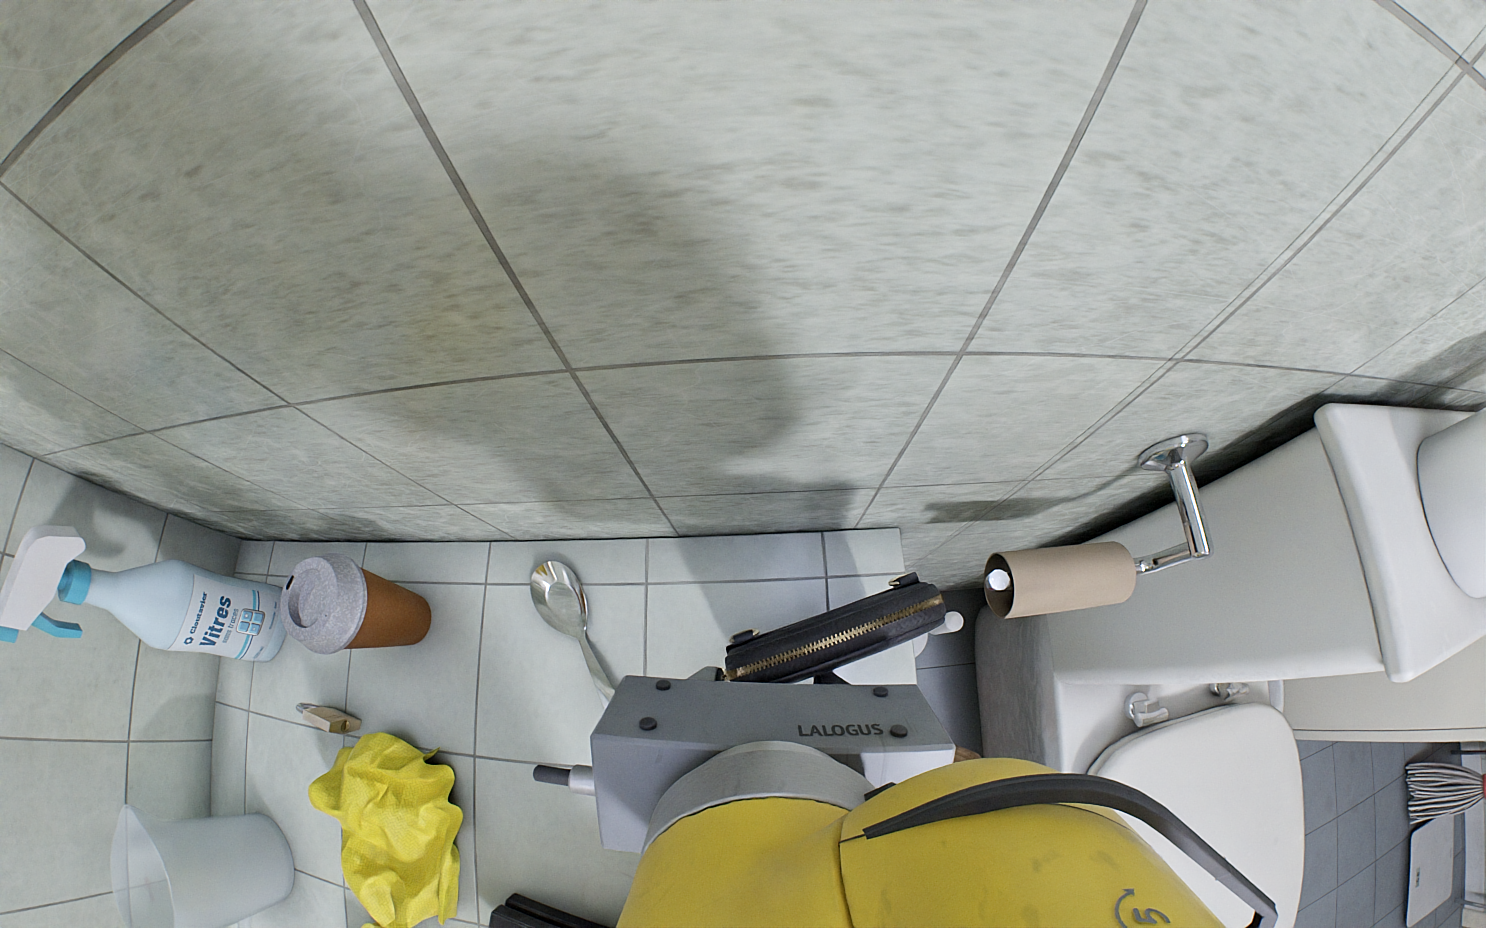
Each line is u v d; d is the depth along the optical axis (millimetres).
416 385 179
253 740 343
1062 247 122
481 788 338
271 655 371
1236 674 249
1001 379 192
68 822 162
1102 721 471
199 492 281
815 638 208
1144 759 411
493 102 81
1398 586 138
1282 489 218
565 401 200
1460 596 129
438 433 220
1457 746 609
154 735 275
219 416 182
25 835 122
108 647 247
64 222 66
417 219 106
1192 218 105
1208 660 275
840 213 116
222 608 311
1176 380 188
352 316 136
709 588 395
